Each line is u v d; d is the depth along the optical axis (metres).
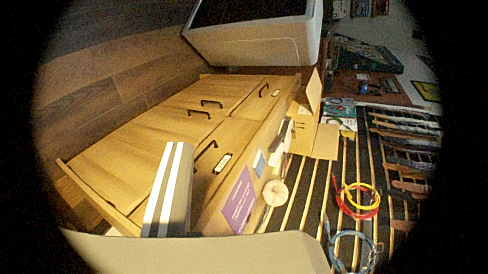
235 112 0.817
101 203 0.464
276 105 0.787
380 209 0.735
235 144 0.617
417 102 1.456
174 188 0.075
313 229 0.728
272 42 1.038
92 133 0.825
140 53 0.996
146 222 0.060
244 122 0.732
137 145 0.697
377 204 0.671
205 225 0.370
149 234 0.057
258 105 0.845
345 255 0.612
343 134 1.189
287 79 1.088
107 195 0.489
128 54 0.934
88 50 0.753
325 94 1.795
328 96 1.749
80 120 0.768
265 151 0.663
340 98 1.533
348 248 0.632
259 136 0.612
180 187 0.076
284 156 0.986
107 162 0.626
